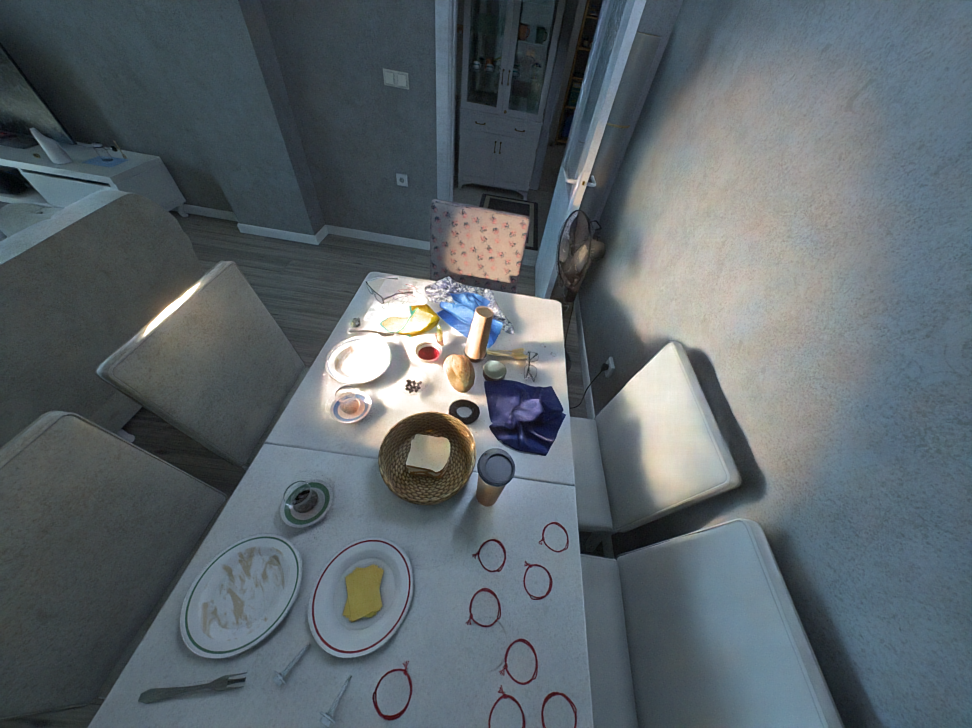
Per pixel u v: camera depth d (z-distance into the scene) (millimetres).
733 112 1080
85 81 2200
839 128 717
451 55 1965
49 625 655
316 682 599
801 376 716
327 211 2788
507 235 1539
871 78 668
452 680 623
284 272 2501
